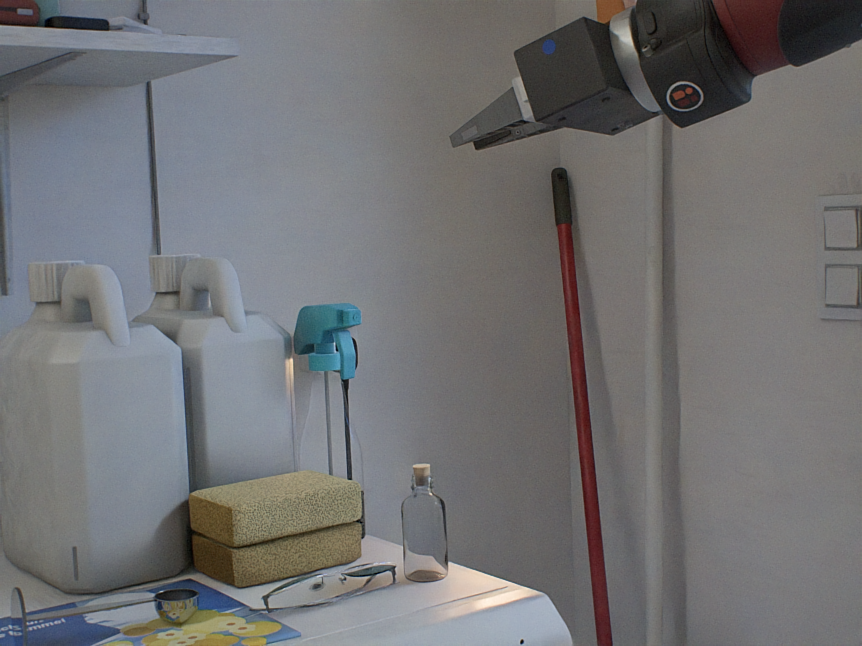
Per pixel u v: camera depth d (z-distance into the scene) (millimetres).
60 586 1101
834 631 1600
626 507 1892
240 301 1213
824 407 1585
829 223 1539
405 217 1787
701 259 1732
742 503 1707
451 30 1821
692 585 1795
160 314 1263
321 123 1700
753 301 1664
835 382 1568
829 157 1549
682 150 1744
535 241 1930
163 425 1129
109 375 1096
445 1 1813
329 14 1701
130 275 1550
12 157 1460
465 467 1868
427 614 1014
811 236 1580
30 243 1477
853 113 1516
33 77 1321
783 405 1637
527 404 1934
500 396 1902
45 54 1226
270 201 1660
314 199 1699
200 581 1131
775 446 1653
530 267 1926
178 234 1585
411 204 1792
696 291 1744
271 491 1132
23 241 1472
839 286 1536
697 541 1780
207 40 1273
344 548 1160
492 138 937
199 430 1182
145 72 1399
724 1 782
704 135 1710
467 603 1038
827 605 1605
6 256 1454
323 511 1139
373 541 1247
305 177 1689
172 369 1133
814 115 1562
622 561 1909
